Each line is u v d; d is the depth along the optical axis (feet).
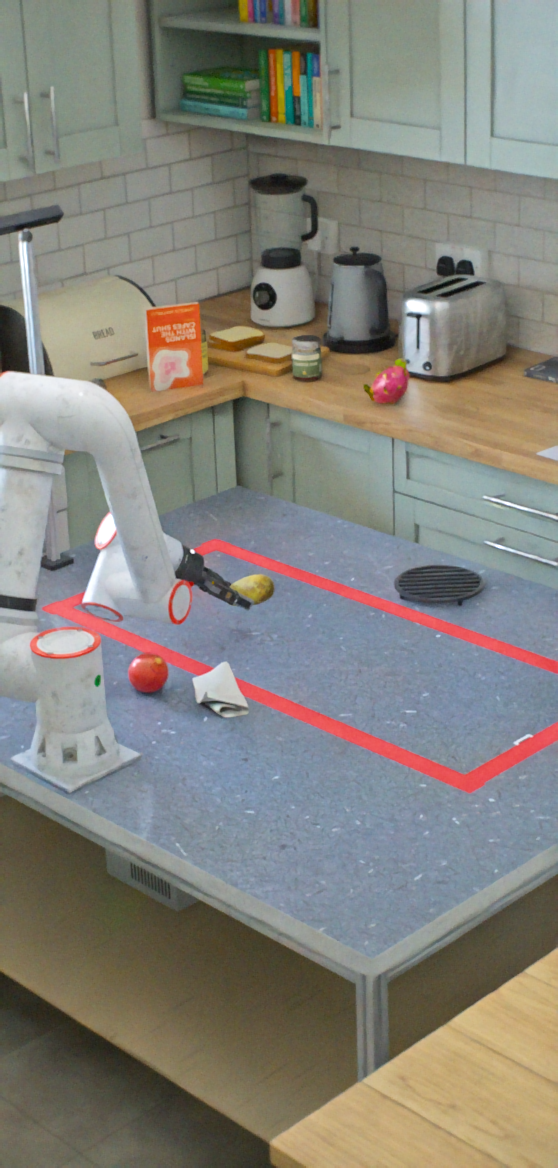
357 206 16.331
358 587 12.746
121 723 11.094
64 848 12.989
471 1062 7.975
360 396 14.499
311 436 14.823
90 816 10.202
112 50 14.476
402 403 14.307
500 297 14.948
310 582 12.852
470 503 13.818
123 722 11.104
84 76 14.369
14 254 15.642
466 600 12.484
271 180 15.967
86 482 14.319
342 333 15.506
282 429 15.040
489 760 10.518
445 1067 7.952
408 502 14.273
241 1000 11.326
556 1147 7.463
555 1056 7.987
